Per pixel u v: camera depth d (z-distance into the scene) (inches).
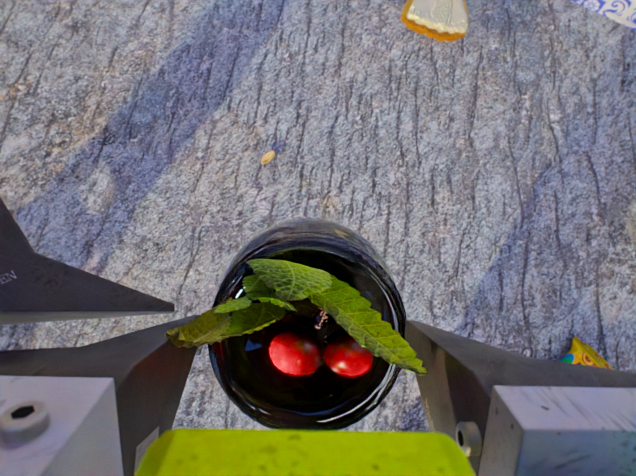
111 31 18.57
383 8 19.26
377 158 17.03
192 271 15.51
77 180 16.47
